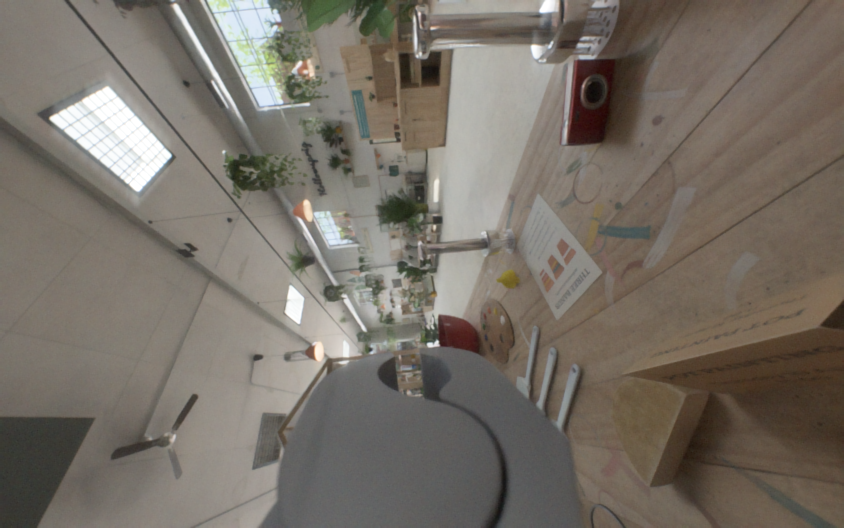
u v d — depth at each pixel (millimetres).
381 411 61
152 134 3692
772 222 155
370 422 57
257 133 6109
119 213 3142
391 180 7921
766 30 145
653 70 219
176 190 4073
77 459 2456
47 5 2524
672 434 215
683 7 187
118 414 2889
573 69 259
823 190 132
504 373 724
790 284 149
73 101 2716
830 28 122
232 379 4946
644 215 248
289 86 4052
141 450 2799
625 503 303
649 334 256
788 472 156
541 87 1443
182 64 4358
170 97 4066
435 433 51
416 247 6698
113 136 3703
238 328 5326
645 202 245
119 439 2861
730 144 172
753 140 159
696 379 176
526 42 269
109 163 3623
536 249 475
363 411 62
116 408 2877
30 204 2318
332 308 12337
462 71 2908
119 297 3060
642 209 249
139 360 3225
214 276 4686
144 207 3499
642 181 246
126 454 2639
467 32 255
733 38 161
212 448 4215
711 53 175
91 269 2787
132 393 3078
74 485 2402
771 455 164
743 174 167
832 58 123
